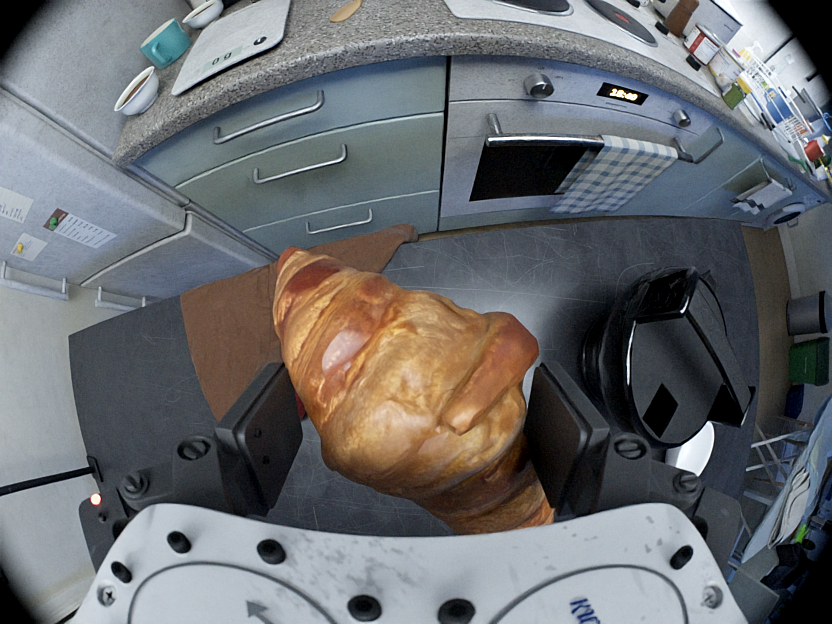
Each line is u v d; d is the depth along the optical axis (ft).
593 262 1.305
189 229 1.870
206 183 1.626
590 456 0.216
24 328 1.032
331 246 1.381
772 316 3.223
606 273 1.297
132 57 0.767
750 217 2.703
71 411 1.615
